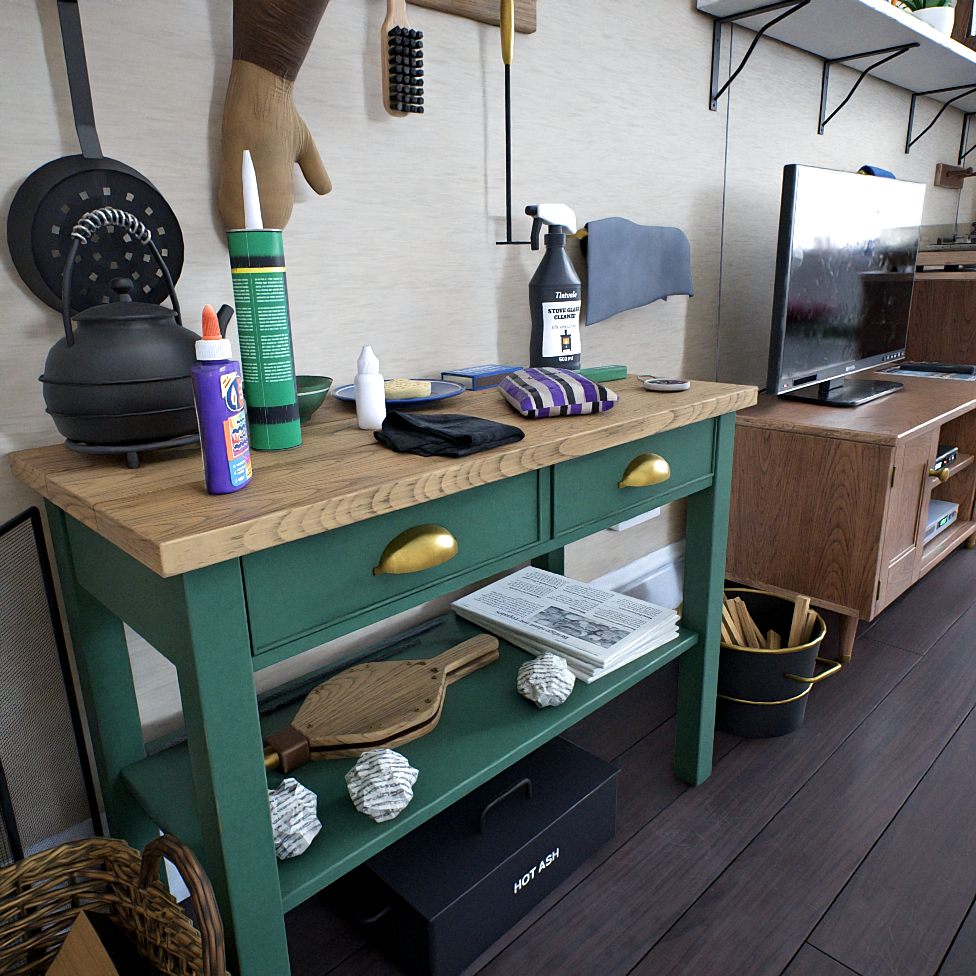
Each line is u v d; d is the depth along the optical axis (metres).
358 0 0.984
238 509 0.578
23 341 0.792
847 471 1.435
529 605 1.185
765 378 1.967
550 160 1.279
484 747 0.889
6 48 0.737
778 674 1.286
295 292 0.998
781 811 1.157
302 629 0.634
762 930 0.954
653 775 1.246
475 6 1.091
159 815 0.792
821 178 1.484
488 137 1.176
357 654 1.110
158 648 0.642
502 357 1.286
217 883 0.642
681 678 1.189
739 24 1.561
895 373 2.043
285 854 0.717
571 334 1.220
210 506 0.587
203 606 0.561
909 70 1.994
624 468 0.918
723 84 1.591
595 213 1.384
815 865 1.053
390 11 0.964
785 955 0.919
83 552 0.752
